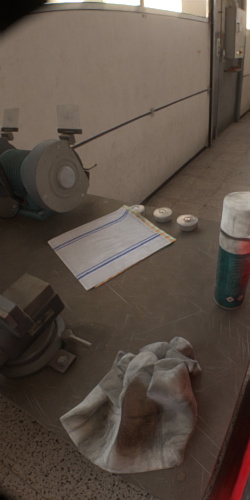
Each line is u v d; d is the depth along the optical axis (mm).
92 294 585
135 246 702
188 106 2825
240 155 3496
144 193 2497
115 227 775
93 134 1677
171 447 352
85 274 627
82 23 1281
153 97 2169
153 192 2650
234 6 3233
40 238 755
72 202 793
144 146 2272
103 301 568
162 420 384
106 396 384
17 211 837
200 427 378
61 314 545
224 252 444
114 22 1487
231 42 3328
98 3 1305
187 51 2438
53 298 473
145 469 335
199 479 325
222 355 465
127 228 767
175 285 597
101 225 786
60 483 935
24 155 734
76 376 442
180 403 374
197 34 2507
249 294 569
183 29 2239
